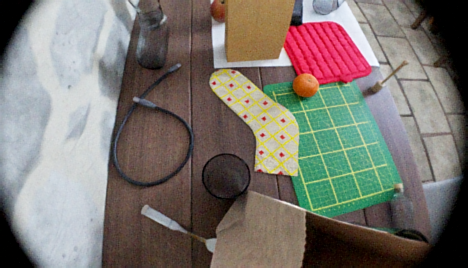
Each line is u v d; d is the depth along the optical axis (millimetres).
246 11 356
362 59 476
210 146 396
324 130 411
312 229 340
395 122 425
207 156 388
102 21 365
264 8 354
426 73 1591
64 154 261
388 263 174
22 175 188
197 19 526
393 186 370
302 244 86
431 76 1578
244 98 435
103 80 374
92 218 310
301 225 90
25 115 198
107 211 346
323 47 486
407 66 1601
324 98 439
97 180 337
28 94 202
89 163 318
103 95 373
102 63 370
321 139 403
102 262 317
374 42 1687
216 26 515
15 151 182
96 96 349
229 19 367
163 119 415
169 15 531
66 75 270
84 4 303
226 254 191
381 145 401
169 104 428
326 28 513
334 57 475
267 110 423
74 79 288
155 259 320
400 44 1702
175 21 522
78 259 259
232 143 399
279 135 402
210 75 458
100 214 334
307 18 538
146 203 354
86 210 297
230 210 347
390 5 1936
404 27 1805
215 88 443
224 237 260
